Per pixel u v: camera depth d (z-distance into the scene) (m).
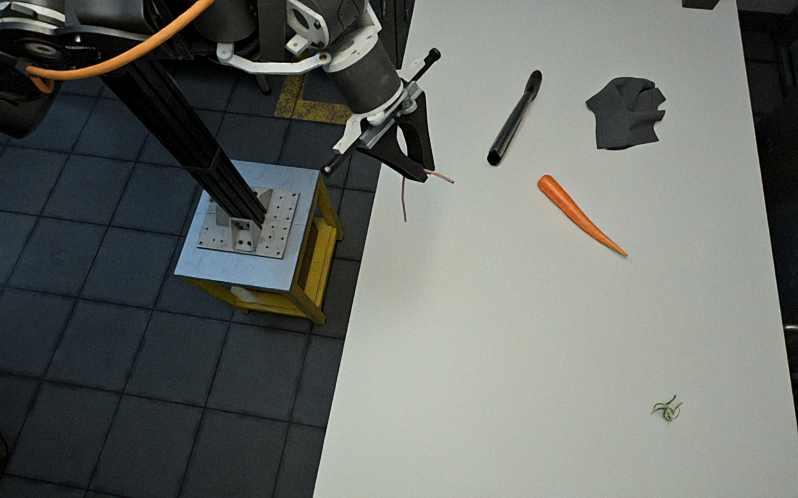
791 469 0.657
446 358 0.727
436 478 0.665
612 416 0.690
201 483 1.388
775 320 0.737
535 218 0.814
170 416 1.462
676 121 0.882
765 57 1.936
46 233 1.714
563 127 0.884
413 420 0.695
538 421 0.690
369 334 0.745
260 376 1.501
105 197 1.765
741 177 0.834
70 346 1.553
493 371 0.718
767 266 0.770
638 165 0.848
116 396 1.489
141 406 1.475
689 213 0.810
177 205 1.744
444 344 0.736
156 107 0.700
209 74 1.978
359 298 0.768
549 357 0.724
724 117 0.883
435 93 0.922
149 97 0.677
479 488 0.658
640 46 0.953
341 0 0.335
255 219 1.120
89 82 1.978
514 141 0.875
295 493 1.372
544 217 0.814
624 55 0.945
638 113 0.844
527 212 0.819
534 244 0.796
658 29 0.969
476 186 0.841
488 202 0.828
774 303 0.747
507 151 0.867
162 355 1.534
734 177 0.834
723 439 0.674
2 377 1.521
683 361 0.717
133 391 1.493
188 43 0.360
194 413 1.463
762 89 1.875
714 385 0.702
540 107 0.902
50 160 1.834
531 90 0.849
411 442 0.683
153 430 1.447
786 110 1.004
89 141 1.864
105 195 1.768
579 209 0.792
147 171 1.804
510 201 0.828
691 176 0.837
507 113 0.899
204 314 1.583
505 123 0.823
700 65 0.931
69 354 1.543
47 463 1.420
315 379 1.493
